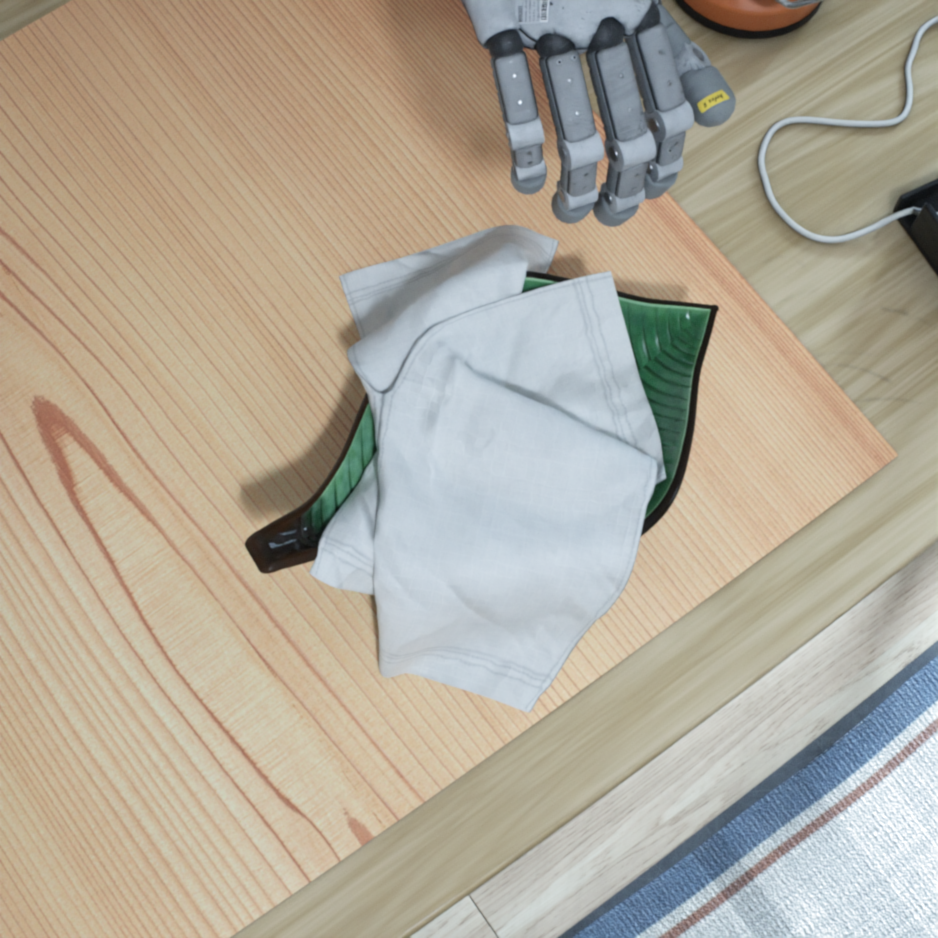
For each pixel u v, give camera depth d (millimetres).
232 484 739
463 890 656
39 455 749
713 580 711
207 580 718
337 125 828
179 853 664
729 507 726
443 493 662
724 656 697
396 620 652
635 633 701
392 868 660
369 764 679
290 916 653
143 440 751
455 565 640
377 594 645
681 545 719
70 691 697
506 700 688
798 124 822
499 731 684
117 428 754
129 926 650
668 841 1364
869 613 1450
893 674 1423
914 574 1465
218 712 691
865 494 729
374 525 647
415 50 849
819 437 740
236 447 747
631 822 1373
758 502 727
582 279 705
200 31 860
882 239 789
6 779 680
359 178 812
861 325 768
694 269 783
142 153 825
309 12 863
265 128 829
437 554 641
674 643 700
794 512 724
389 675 689
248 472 741
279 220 803
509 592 648
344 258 791
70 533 731
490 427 666
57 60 856
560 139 498
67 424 756
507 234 773
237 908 653
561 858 1361
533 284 713
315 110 833
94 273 793
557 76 482
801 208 799
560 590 653
